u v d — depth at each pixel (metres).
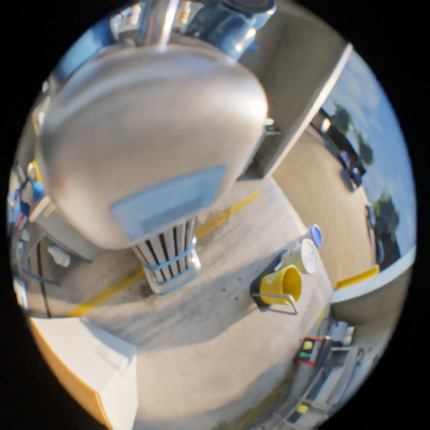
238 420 0.473
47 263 0.555
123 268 0.985
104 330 0.679
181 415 0.453
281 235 1.642
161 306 0.969
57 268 0.566
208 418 0.479
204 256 1.258
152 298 0.973
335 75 0.397
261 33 0.491
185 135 0.103
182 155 0.119
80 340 0.316
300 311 1.269
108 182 0.087
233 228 1.470
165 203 0.163
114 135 0.065
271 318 1.162
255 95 0.112
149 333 0.835
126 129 0.068
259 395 0.700
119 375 0.320
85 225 0.104
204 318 1.026
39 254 0.488
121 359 0.451
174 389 0.631
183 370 0.759
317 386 0.481
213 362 0.857
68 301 0.589
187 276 0.970
